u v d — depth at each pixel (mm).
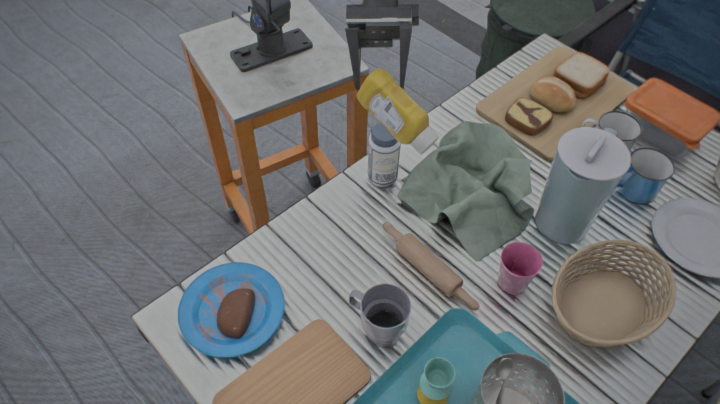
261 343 1012
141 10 2771
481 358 1015
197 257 1966
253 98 1341
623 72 2018
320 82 1376
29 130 2303
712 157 1302
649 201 1216
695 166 1286
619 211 1210
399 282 1115
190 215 2068
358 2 2828
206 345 1011
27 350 1765
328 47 1452
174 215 2067
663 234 1160
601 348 1032
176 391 1697
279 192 2134
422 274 1117
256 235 1165
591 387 990
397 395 975
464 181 1199
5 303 1857
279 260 1132
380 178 1213
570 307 1075
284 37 1457
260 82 1373
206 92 1593
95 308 1850
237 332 1020
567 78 1379
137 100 2410
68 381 1710
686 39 1679
